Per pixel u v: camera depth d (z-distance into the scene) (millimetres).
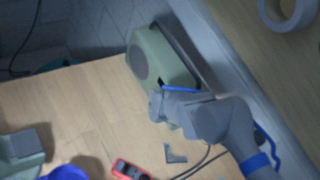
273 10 926
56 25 2311
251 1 1053
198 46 1280
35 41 2334
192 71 1146
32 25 2221
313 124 982
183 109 741
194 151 1244
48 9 2183
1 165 968
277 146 1095
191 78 1192
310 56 940
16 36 2229
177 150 1231
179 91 855
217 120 658
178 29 1432
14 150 1007
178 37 1445
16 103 1177
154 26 1241
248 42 1101
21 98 1190
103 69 1319
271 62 1049
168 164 1199
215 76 1250
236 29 1128
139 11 1629
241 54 1137
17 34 2221
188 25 1297
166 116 861
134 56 1279
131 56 1293
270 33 1026
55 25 2307
